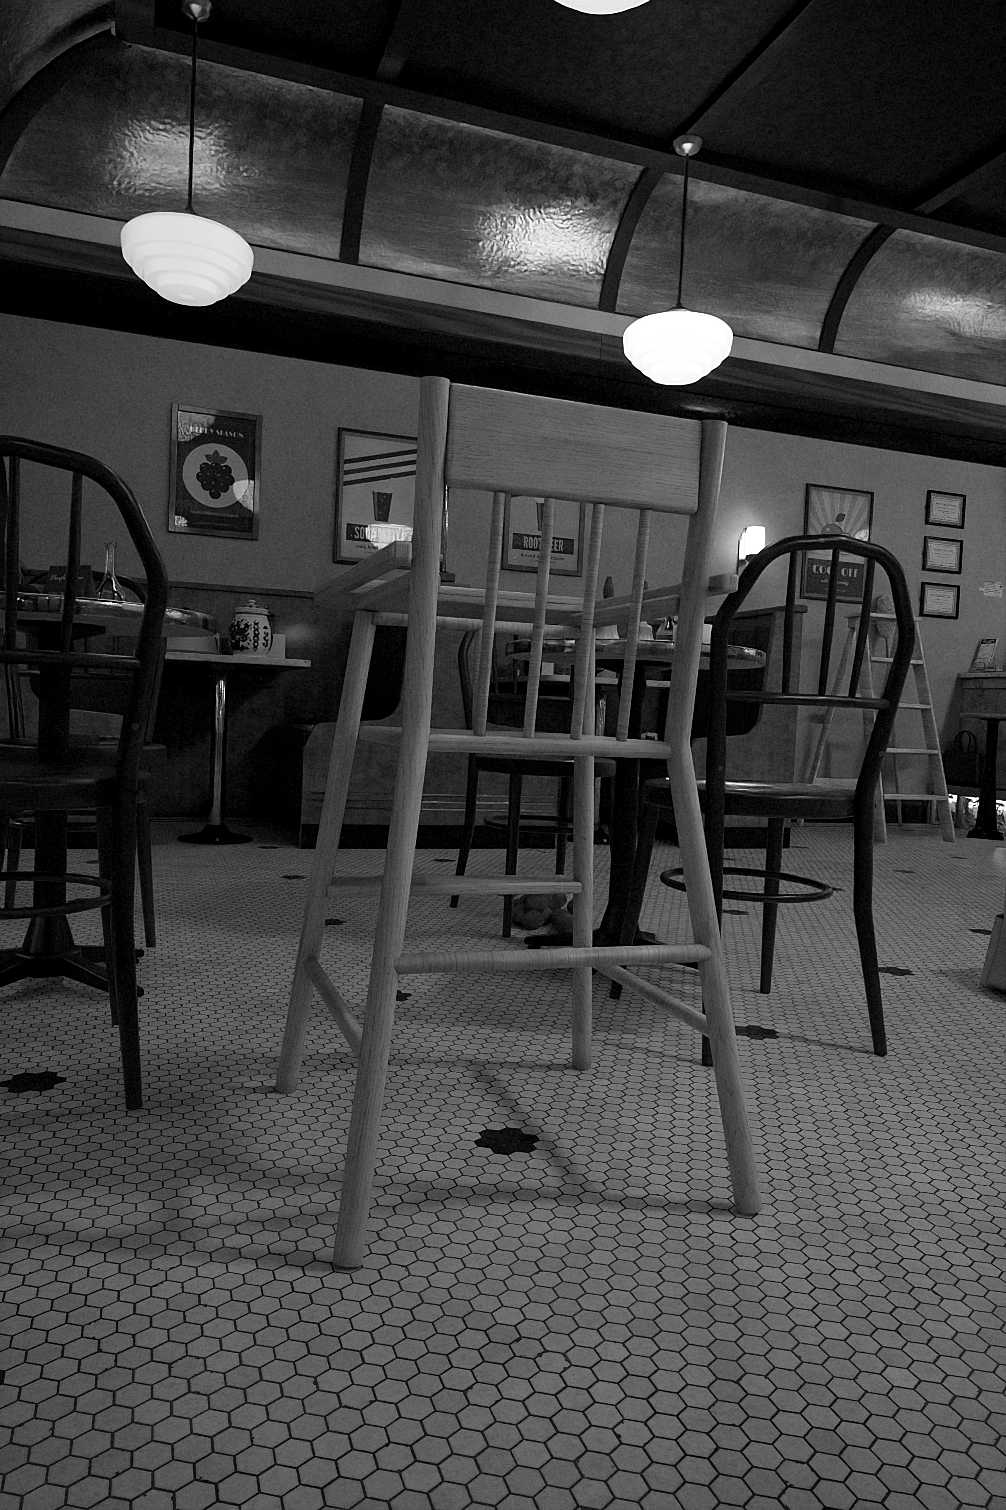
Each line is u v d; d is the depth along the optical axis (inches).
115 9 147.20
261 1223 45.07
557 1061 67.85
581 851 63.17
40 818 78.53
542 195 190.00
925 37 148.96
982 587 256.57
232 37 154.19
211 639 164.02
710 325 168.85
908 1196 50.52
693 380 178.04
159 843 160.02
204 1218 45.27
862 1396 35.24
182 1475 30.26
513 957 45.37
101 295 181.97
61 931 79.23
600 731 187.23
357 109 171.37
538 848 174.05
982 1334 39.20
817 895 72.72
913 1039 76.24
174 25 151.49
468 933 105.55
